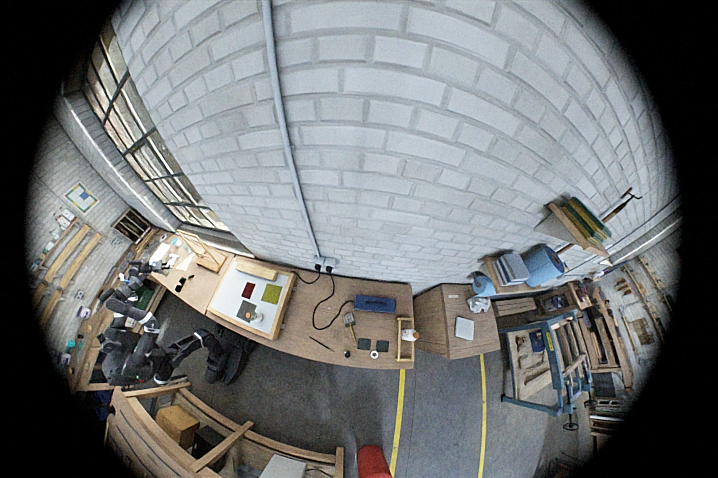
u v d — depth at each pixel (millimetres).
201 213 904
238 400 717
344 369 1134
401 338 727
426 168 316
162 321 960
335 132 278
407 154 298
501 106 152
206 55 101
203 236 1081
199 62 107
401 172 341
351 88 200
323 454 451
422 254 650
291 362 1125
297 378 1020
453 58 119
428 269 784
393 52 136
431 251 616
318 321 786
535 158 195
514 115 152
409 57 138
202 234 1096
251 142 299
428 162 304
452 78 148
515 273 412
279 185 424
